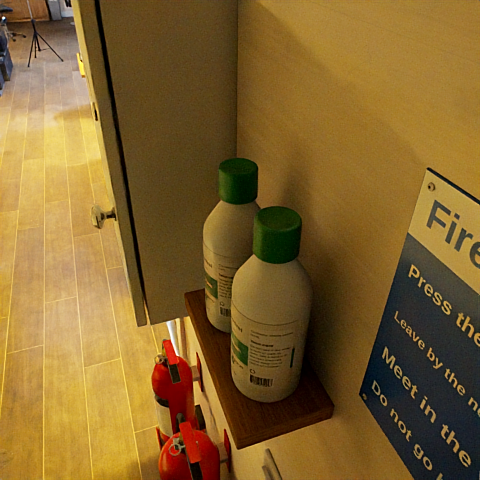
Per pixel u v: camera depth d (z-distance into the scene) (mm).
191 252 623
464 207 218
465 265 224
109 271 2852
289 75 375
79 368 2239
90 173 3929
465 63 204
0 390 2130
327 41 310
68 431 1966
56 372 2218
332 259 365
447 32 210
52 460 1860
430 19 218
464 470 255
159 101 484
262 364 379
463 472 257
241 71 483
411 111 243
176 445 960
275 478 649
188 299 529
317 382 436
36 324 2476
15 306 2587
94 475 1813
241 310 356
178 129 510
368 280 319
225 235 410
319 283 398
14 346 2348
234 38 473
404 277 274
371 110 277
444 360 254
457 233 225
